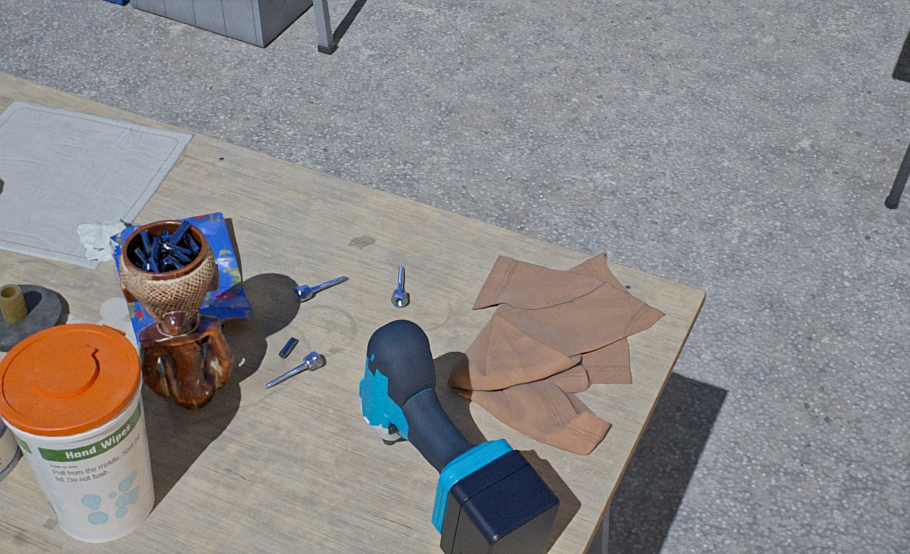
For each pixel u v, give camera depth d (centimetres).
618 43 318.2
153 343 119.9
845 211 273.3
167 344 120.1
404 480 121.2
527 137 290.6
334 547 115.8
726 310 251.6
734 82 306.8
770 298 254.1
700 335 246.6
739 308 252.0
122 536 116.3
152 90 302.1
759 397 235.5
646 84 305.8
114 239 142.8
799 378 238.9
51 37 317.7
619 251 263.5
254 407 127.5
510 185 278.4
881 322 249.6
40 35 318.3
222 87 303.3
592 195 276.2
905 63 313.2
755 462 224.7
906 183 280.2
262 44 313.4
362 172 281.1
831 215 272.3
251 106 298.0
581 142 289.5
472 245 144.9
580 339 133.4
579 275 140.7
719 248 264.5
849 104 300.8
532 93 302.8
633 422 126.6
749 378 238.8
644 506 217.7
